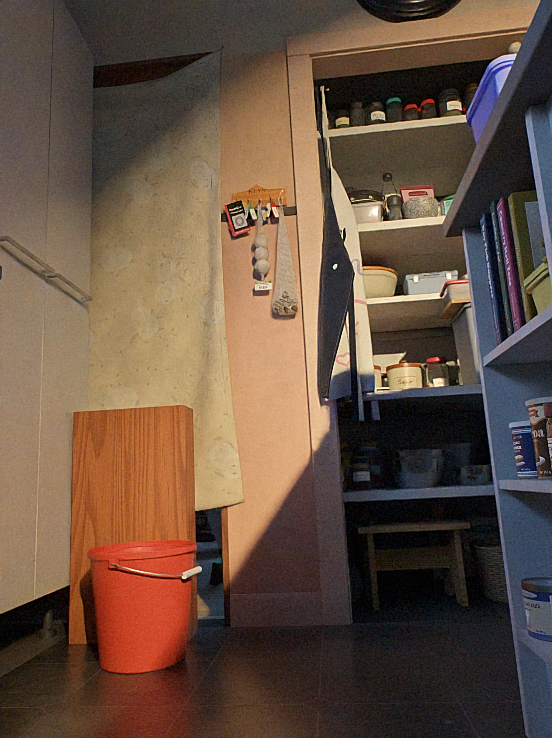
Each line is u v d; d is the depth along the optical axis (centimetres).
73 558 157.6
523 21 188.5
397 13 193.3
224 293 183.3
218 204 188.4
